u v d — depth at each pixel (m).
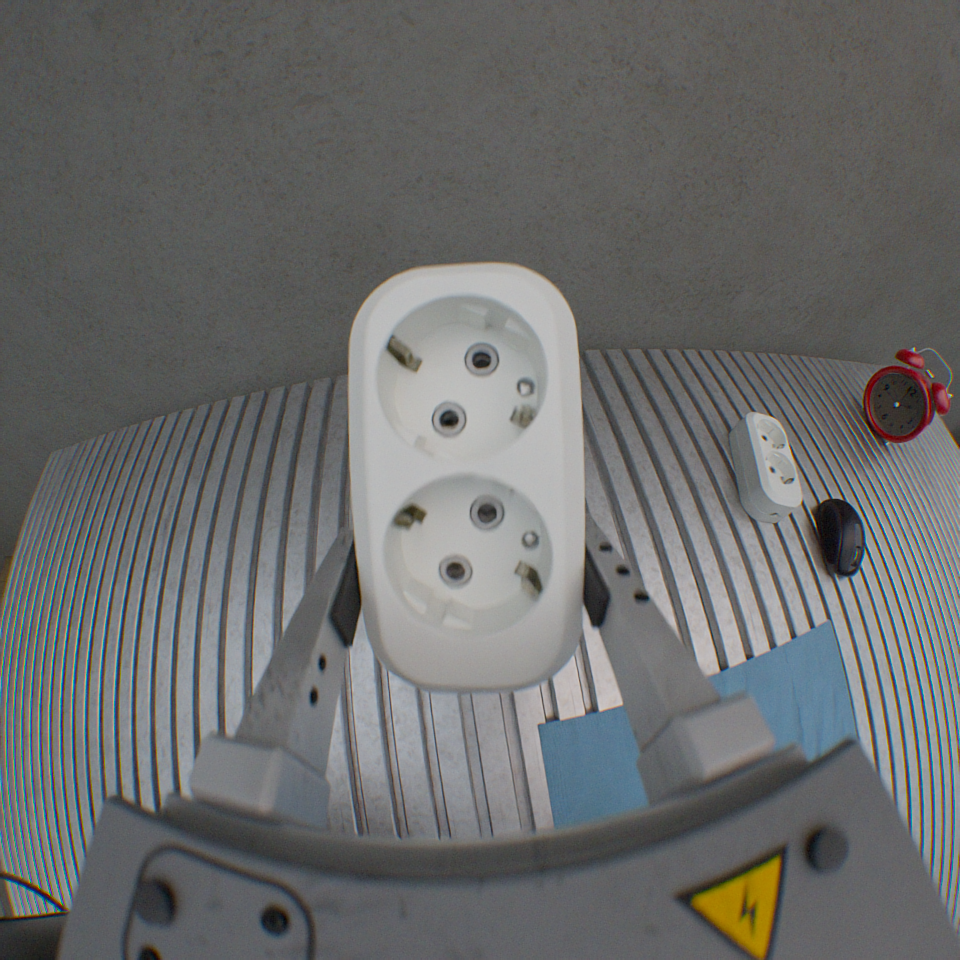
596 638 0.244
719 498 0.313
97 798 0.123
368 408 0.077
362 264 0.378
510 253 0.395
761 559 0.270
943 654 0.183
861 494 0.303
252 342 0.438
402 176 0.292
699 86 0.197
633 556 0.279
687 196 0.322
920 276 0.344
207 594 0.251
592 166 0.297
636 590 0.071
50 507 0.284
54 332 0.279
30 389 0.329
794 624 0.236
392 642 0.080
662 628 0.061
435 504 0.096
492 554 0.096
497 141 0.270
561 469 0.077
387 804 0.178
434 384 0.094
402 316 0.076
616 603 0.068
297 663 0.055
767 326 0.517
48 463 0.326
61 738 0.143
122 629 0.226
